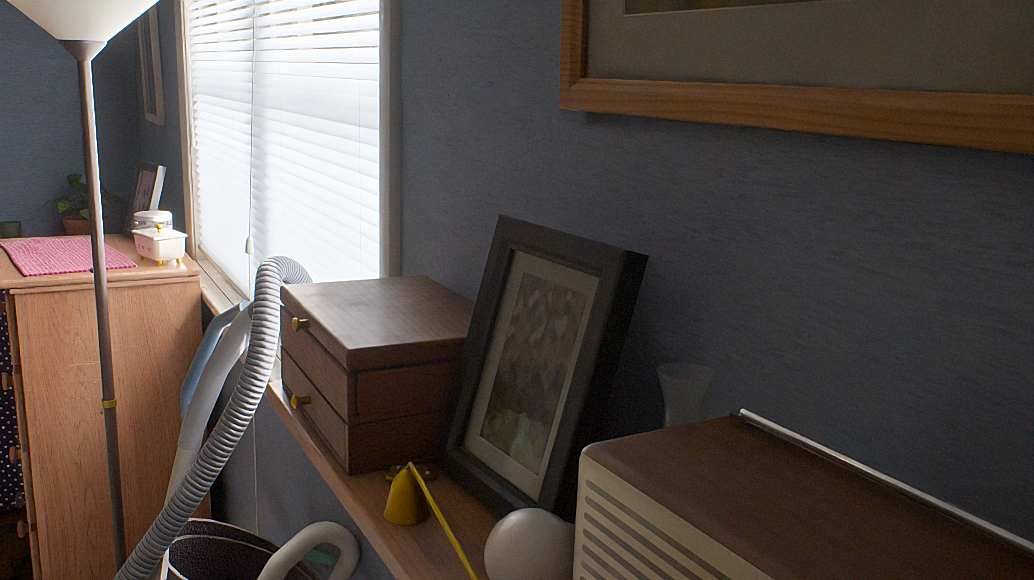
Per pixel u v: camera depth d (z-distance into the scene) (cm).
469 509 68.6
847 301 49.3
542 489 62.7
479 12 86.0
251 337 129.8
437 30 95.0
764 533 35.8
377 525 65.7
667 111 58.4
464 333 76.5
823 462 42.8
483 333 72.7
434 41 95.9
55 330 208.5
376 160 118.1
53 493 216.5
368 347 71.9
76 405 214.4
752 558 34.4
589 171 71.2
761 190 54.5
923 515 37.8
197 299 222.0
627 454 42.9
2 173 341.4
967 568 33.8
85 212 330.3
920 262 45.0
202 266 248.4
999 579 33.1
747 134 55.2
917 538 35.9
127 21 181.7
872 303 47.9
